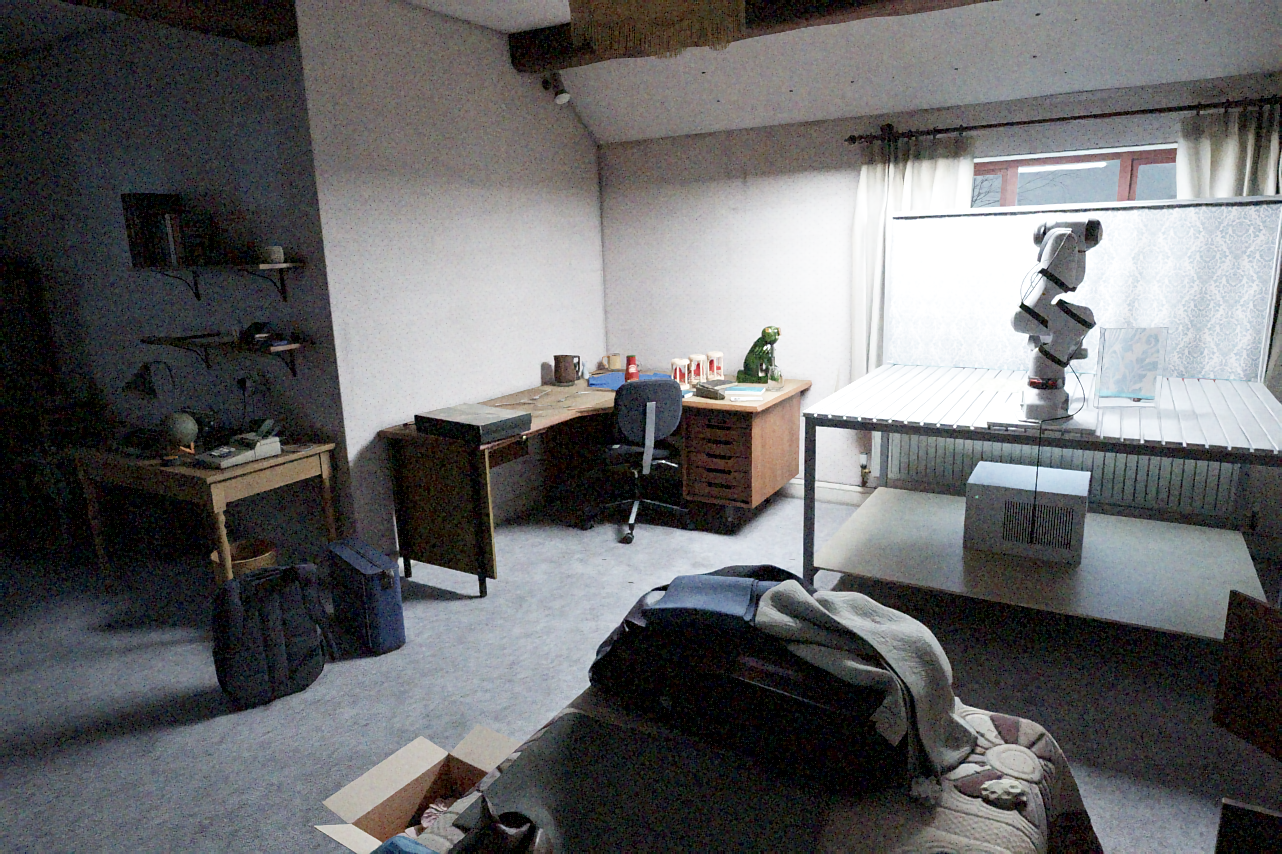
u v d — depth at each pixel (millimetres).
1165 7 3231
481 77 4106
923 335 4023
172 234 3605
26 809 2308
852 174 4284
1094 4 3305
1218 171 3415
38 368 4846
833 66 3970
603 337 5285
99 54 3920
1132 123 3618
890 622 1682
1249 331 3347
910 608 3355
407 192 3751
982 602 3387
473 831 1330
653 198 4913
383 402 3734
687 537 4239
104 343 4456
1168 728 2500
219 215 3700
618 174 5002
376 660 3079
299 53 3223
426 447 3620
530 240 4554
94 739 2633
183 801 2319
